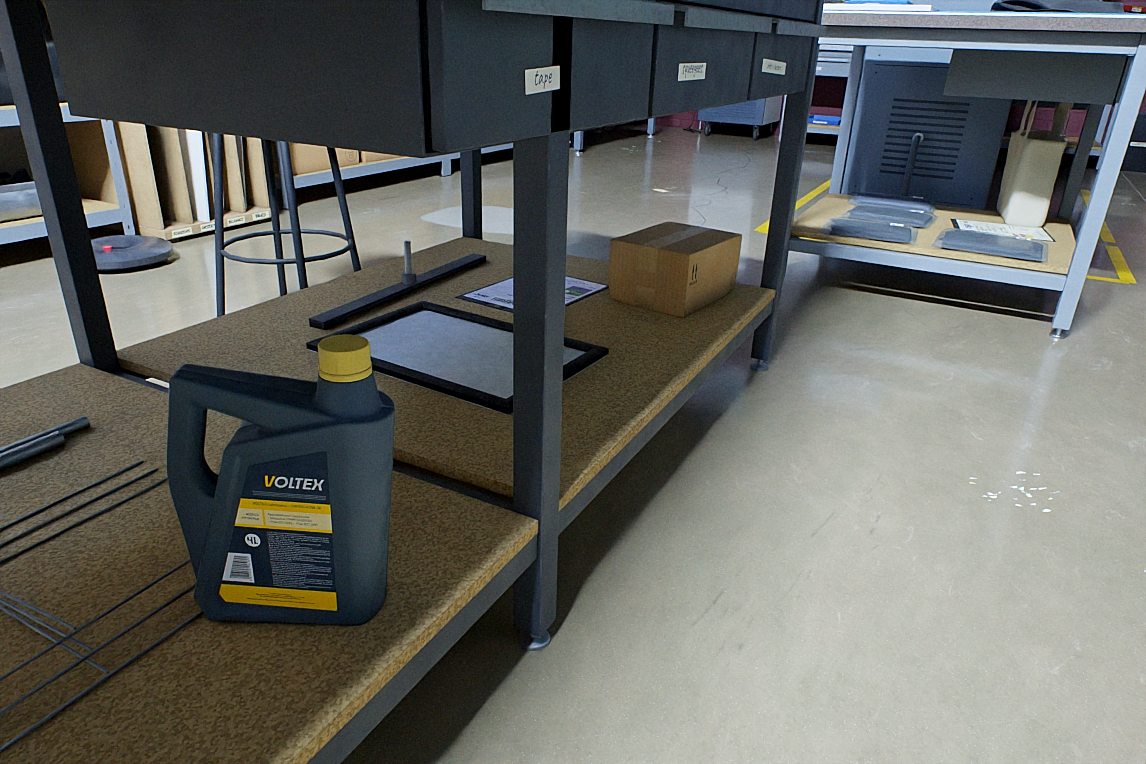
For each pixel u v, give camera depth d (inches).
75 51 31.02
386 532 29.88
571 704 37.87
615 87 33.93
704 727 36.86
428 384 50.23
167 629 29.68
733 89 48.48
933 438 65.08
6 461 39.56
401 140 24.89
